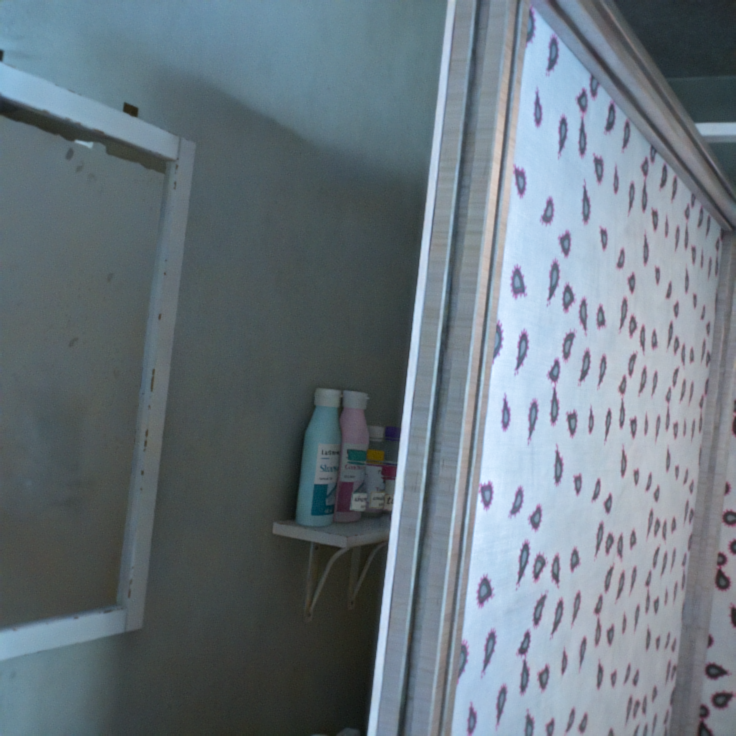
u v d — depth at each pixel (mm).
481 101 680
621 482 1220
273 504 1494
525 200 846
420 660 675
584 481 1077
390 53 1682
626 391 1201
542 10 826
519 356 866
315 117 1499
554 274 929
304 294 1517
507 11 676
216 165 1304
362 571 1719
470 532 698
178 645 1324
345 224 1604
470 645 827
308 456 1482
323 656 1667
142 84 1170
